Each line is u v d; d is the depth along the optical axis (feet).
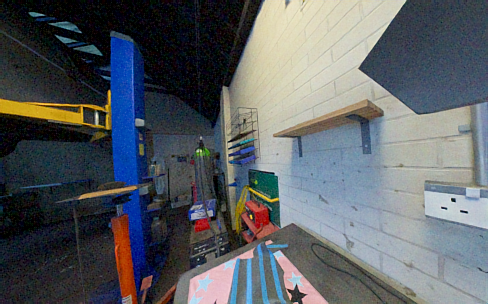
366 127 1.170
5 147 4.538
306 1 1.671
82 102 4.087
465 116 0.684
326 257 1.355
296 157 2.148
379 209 1.112
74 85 3.825
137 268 3.441
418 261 0.885
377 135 1.102
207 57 5.844
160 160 11.566
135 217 3.495
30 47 2.760
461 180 0.709
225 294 1.029
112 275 3.811
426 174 0.842
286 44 2.161
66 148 8.467
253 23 3.351
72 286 3.427
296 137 2.031
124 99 3.460
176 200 10.867
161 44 6.682
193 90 9.880
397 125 0.972
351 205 1.348
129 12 5.263
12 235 6.335
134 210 3.492
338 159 1.466
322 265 1.256
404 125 0.934
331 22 1.393
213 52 5.580
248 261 1.367
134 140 3.567
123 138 3.428
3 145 4.762
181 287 1.106
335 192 1.521
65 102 3.538
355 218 1.312
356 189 1.295
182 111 12.935
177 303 0.968
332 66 1.439
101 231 6.589
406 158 0.935
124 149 3.432
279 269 1.245
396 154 0.989
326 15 1.439
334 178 1.526
